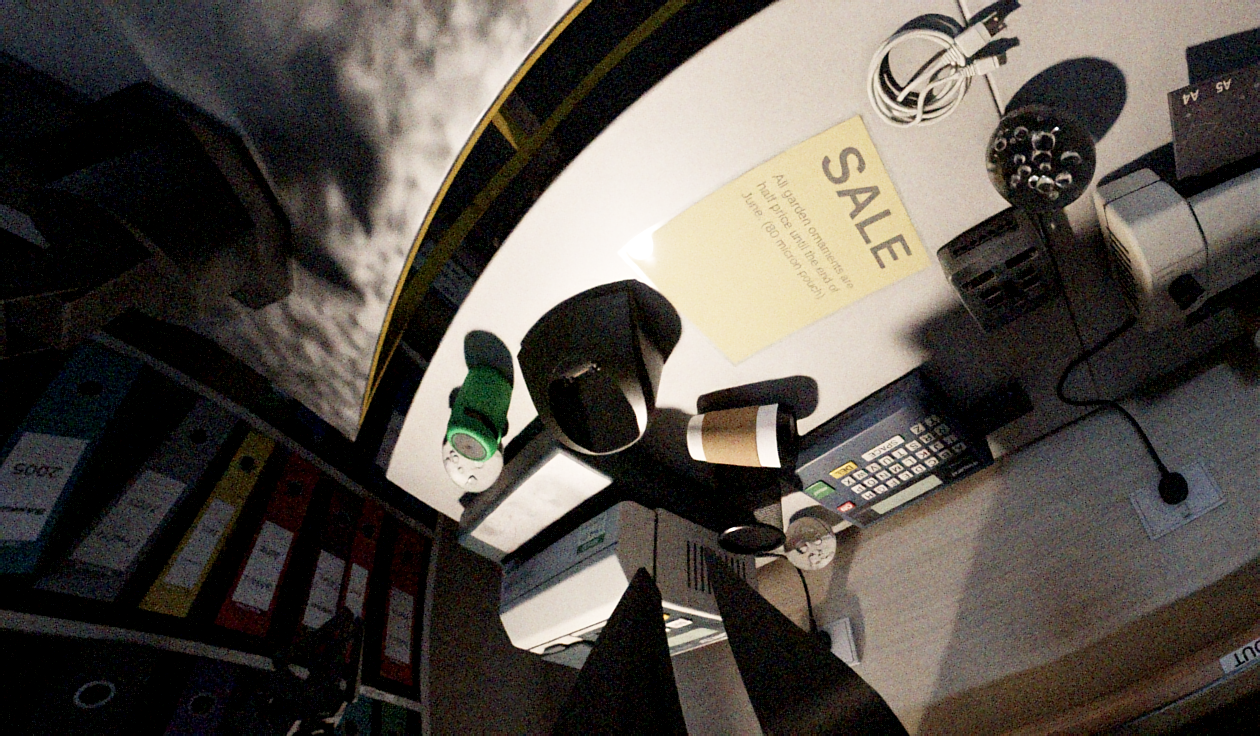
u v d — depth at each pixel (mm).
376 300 127
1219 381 684
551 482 307
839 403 479
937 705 536
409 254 144
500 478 297
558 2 125
